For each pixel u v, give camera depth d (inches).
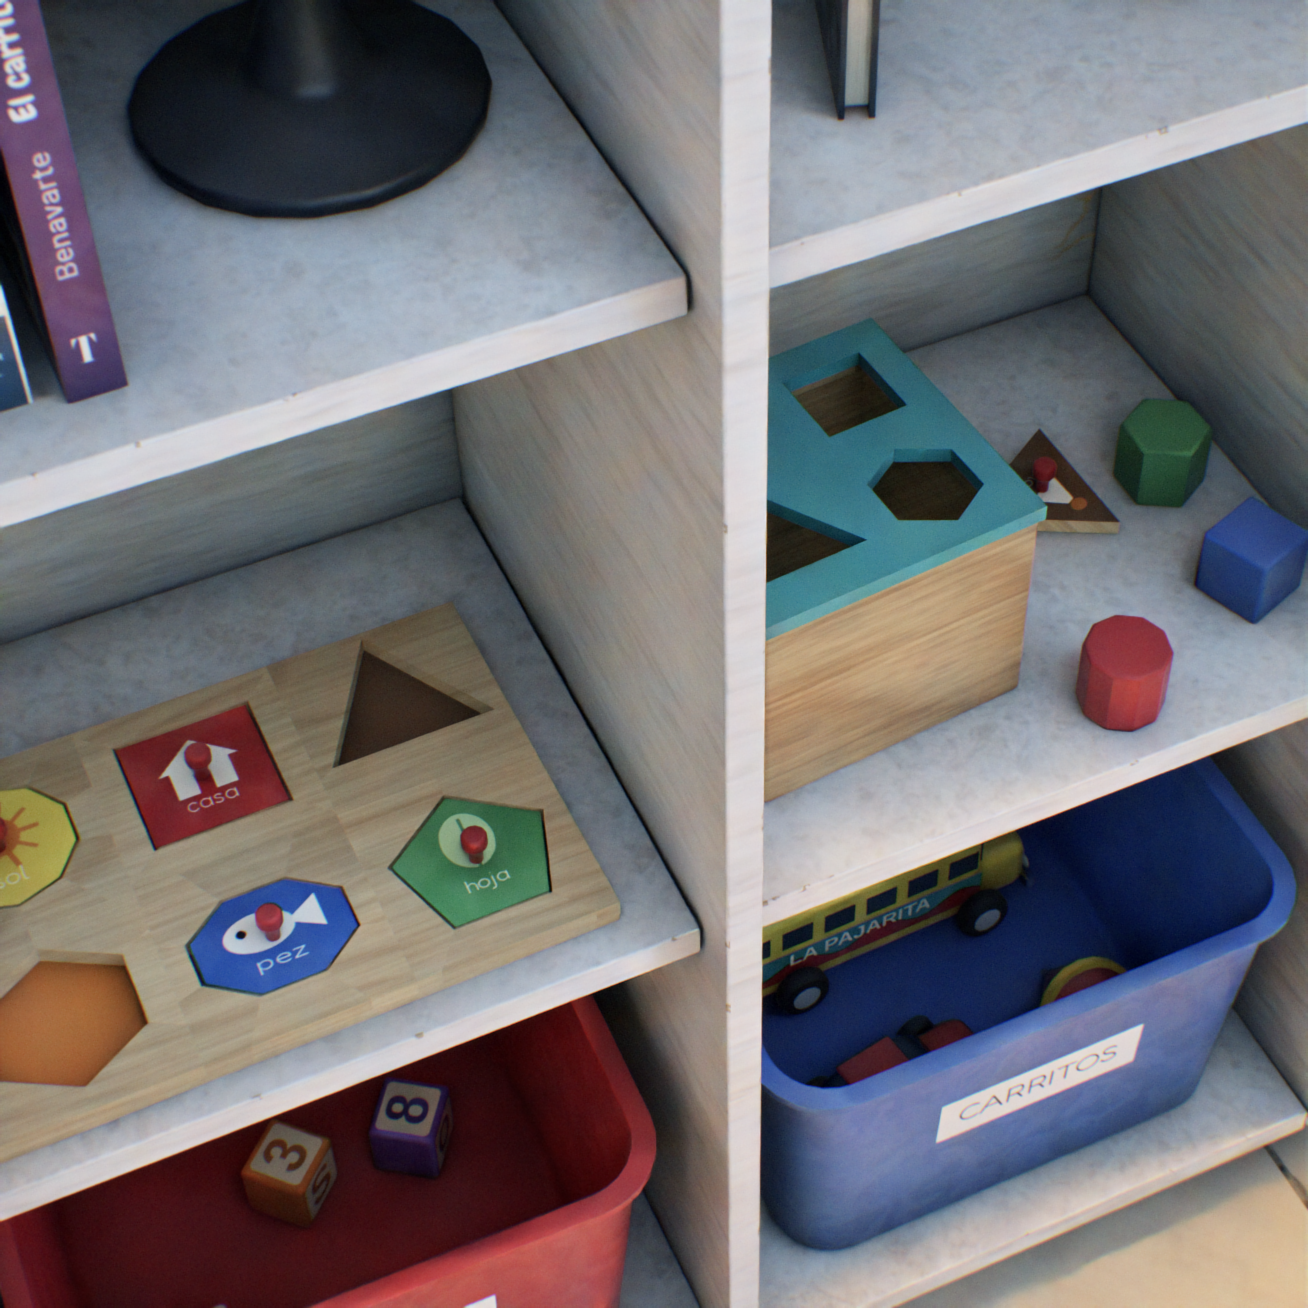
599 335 29.93
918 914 53.64
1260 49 32.77
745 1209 44.34
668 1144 47.14
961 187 30.93
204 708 41.92
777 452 40.35
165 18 33.66
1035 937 54.63
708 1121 43.39
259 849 39.91
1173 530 45.00
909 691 40.90
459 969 38.44
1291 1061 51.81
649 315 30.05
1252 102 32.04
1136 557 44.56
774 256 30.27
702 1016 41.36
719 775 35.76
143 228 30.66
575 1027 45.96
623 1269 47.02
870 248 30.86
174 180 30.97
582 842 39.90
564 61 31.97
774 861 40.18
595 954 39.02
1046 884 55.58
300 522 44.83
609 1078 44.71
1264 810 49.44
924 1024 52.15
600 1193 43.17
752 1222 44.78
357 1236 50.04
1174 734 41.81
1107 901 54.28
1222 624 43.45
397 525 45.41
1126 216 47.09
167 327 29.41
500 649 43.34
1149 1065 49.42
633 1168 43.48
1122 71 32.49
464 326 29.33
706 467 31.79
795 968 52.82
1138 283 47.47
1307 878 48.66
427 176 31.02
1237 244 43.74
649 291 29.79
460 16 33.58
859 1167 47.03
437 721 42.05
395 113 31.31
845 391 42.92
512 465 41.60
